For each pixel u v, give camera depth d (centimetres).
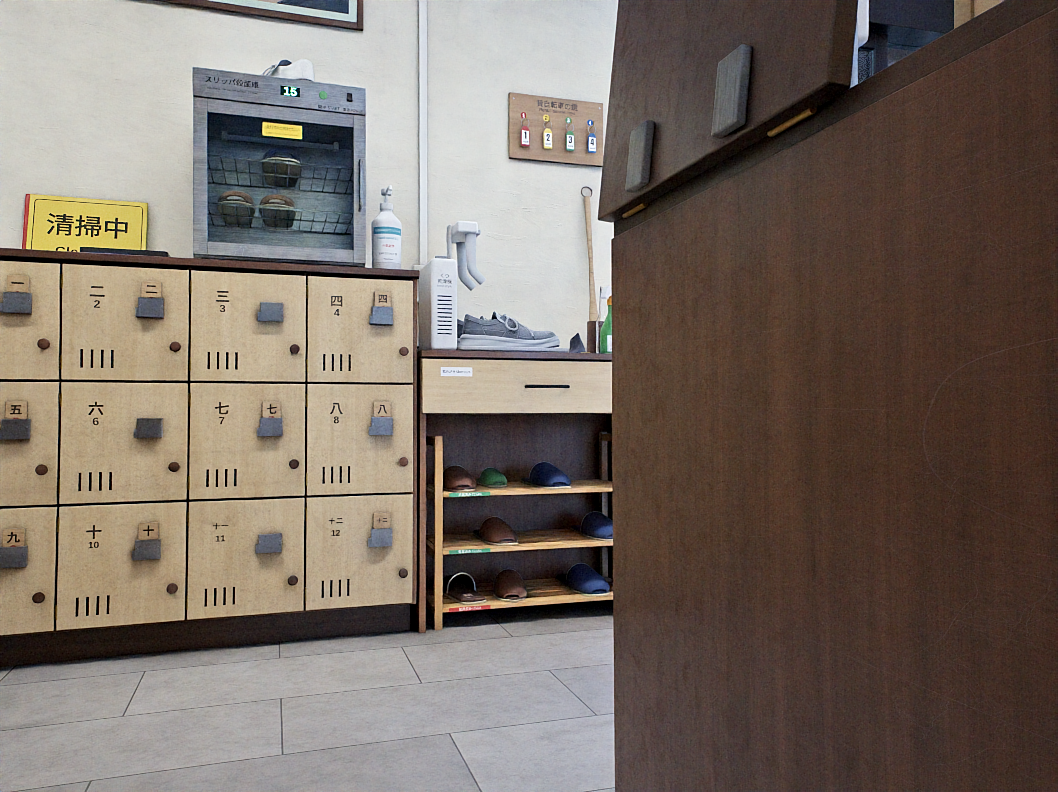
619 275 123.4
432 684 184.2
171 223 245.6
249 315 214.3
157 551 205.1
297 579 213.7
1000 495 59.2
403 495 224.9
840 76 74.4
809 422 79.7
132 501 205.1
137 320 206.5
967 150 62.2
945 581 63.9
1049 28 56.1
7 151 233.7
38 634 203.3
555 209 281.9
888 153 70.0
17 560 196.3
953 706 63.2
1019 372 57.8
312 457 218.0
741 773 91.1
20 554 196.5
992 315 59.9
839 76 74.4
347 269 221.5
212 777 138.8
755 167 89.0
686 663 103.0
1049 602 55.6
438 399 228.3
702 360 99.5
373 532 220.8
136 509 205.2
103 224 237.8
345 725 160.7
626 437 120.6
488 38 276.5
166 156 245.8
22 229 234.2
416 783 135.7
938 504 64.5
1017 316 58.0
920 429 66.3
